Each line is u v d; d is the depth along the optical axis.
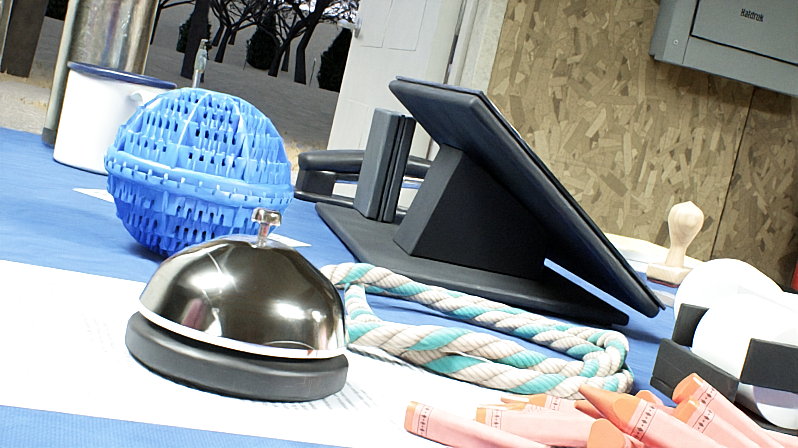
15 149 0.978
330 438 0.399
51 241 0.626
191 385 0.421
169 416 0.382
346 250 0.843
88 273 0.569
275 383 0.420
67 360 0.417
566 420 0.437
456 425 0.417
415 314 0.661
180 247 0.635
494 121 0.700
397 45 2.891
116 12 1.022
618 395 0.370
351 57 3.419
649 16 2.533
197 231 0.626
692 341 0.569
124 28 1.028
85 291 0.529
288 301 0.425
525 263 0.823
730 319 0.545
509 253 0.819
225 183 0.614
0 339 0.423
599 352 0.618
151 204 0.619
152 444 0.353
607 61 2.527
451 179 0.802
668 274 1.080
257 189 0.625
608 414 0.369
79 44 1.026
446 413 0.420
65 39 1.036
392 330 0.523
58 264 0.573
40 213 0.703
